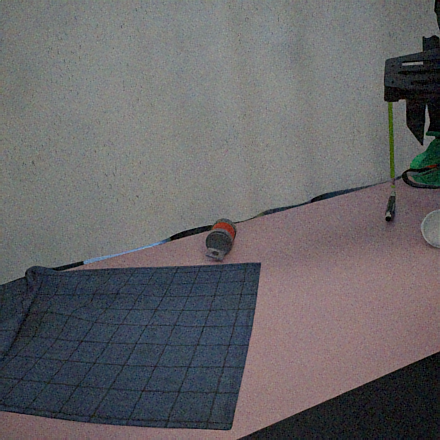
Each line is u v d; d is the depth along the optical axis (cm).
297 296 50.3
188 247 69.1
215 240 63.3
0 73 60.7
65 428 35.9
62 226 67.9
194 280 57.6
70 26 61.3
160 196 72.4
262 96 75.3
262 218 76.9
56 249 68.6
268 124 76.8
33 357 46.0
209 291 54.1
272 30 72.5
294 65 75.2
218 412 34.9
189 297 53.4
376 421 26.3
